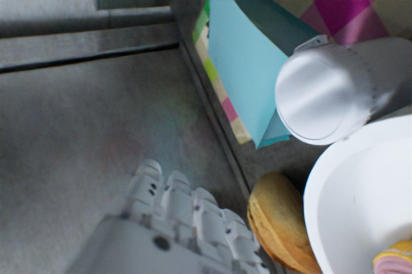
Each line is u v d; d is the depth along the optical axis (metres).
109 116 0.465
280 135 0.333
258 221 0.338
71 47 0.467
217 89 0.474
